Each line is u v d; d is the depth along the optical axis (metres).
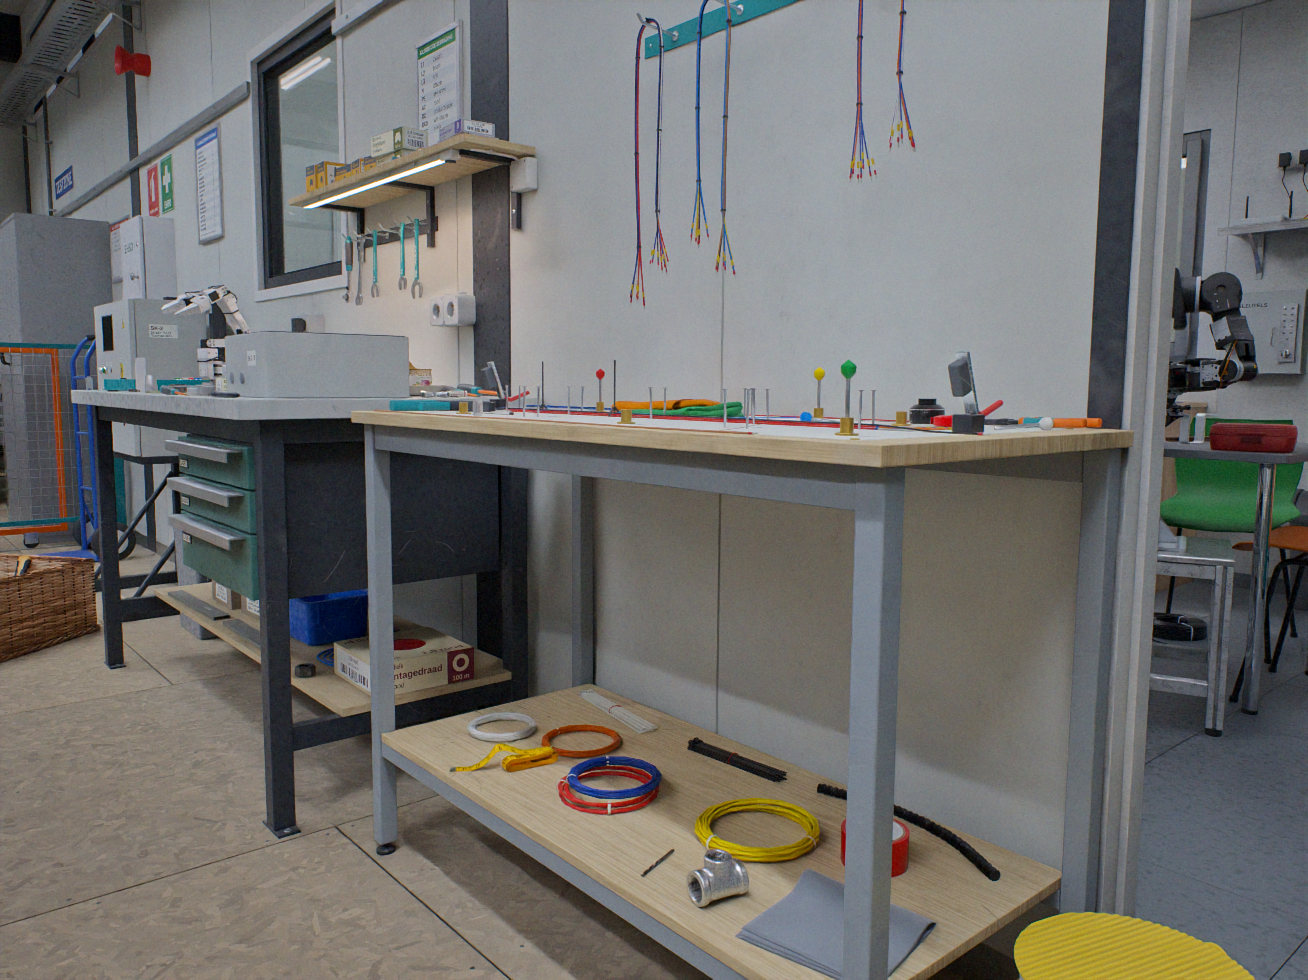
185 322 3.763
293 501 1.974
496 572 2.487
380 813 1.863
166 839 1.934
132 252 4.514
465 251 2.514
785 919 1.201
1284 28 4.189
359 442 2.055
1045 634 1.368
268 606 1.912
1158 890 1.769
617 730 1.873
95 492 4.837
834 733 1.672
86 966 1.513
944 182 1.445
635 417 1.545
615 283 2.052
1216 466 3.687
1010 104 1.359
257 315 3.725
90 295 5.433
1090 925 1.197
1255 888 1.779
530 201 2.274
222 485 2.045
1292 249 4.217
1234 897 1.747
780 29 1.667
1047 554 1.359
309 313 3.332
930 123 1.457
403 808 2.083
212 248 4.091
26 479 5.412
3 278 5.601
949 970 1.521
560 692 2.100
